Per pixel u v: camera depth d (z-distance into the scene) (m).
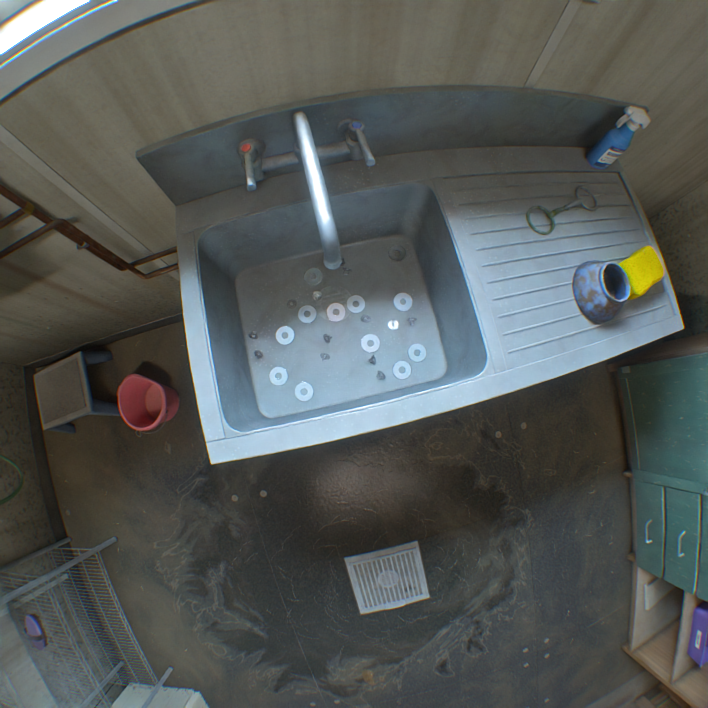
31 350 1.294
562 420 1.535
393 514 1.476
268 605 1.401
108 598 1.369
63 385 1.292
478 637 1.371
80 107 0.372
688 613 0.888
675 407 1.075
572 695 1.265
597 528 1.451
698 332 1.308
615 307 0.638
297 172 0.731
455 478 1.499
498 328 0.696
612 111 0.592
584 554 1.430
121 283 1.036
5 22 0.228
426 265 0.908
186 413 1.529
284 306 0.944
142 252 0.899
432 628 1.385
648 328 0.690
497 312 0.700
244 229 0.764
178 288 1.234
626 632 1.330
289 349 0.928
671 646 1.054
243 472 1.496
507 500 1.482
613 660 1.297
